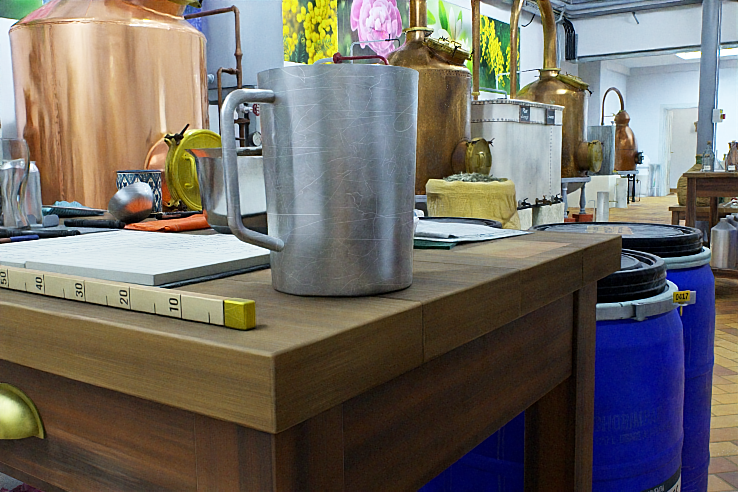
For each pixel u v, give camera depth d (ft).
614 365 3.645
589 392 3.242
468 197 18.711
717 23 23.873
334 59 22.840
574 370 3.099
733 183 15.291
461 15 32.866
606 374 3.639
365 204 1.829
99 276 2.138
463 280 2.095
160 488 1.735
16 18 15.917
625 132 47.055
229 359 1.406
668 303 3.801
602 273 3.020
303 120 1.797
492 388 2.428
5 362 2.091
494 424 2.460
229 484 1.570
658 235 5.526
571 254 2.688
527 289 2.352
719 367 10.887
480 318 2.072
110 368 1.637
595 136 43.814
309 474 1.585
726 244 15.693
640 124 55.183
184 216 4.491
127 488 1.814
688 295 3.831
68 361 1.732
